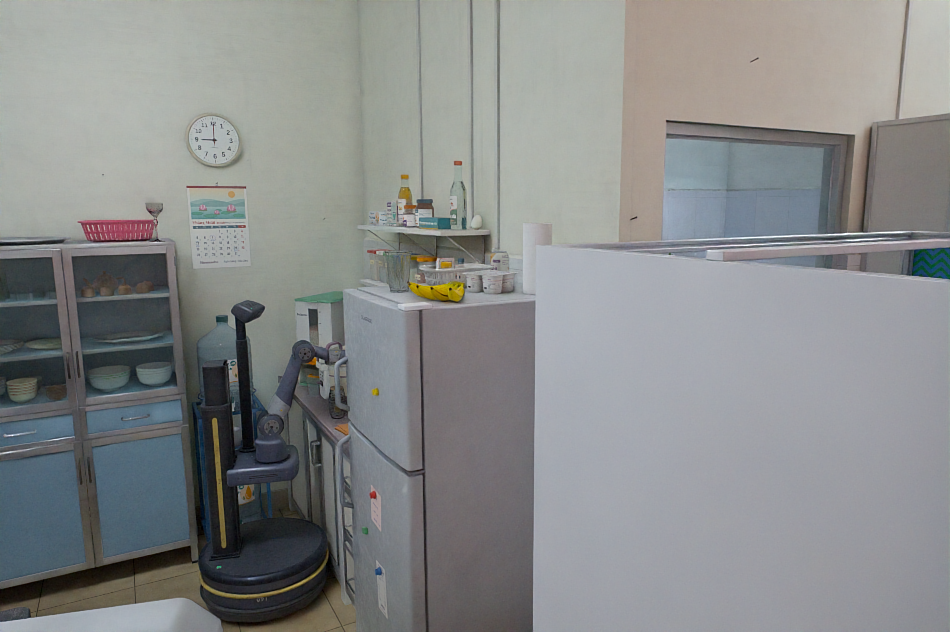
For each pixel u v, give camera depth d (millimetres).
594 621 1395
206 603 2923
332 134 3883
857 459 849
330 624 2915
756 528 1000
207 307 3681
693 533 1118
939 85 2732
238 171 3660
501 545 2046
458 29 2782
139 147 3411
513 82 2441
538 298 1485
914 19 2585
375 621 2210
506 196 2552
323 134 3858
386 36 3492
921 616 794
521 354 1982
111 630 1358
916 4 2578
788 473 943
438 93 3001
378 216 3329
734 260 1035
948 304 740
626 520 1273
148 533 3278
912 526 795
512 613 2106
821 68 2352
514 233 2523
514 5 2393
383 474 2010
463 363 1888
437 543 1931
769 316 949
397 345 1834
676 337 1116
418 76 3145
